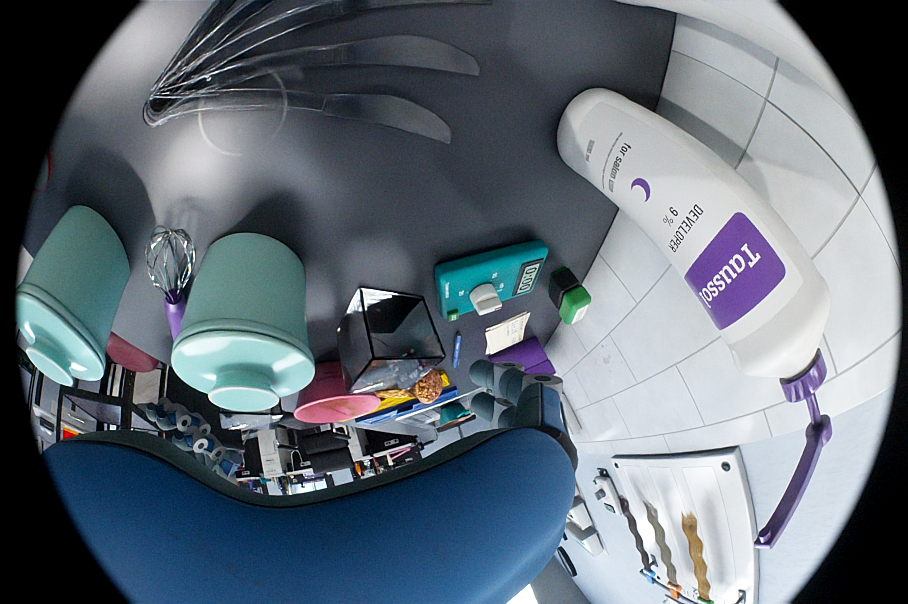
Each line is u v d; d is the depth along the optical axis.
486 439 0.064
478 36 0.085
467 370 0.583
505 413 0.187
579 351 0.500
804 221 0.050
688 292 0.204
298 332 0.136
